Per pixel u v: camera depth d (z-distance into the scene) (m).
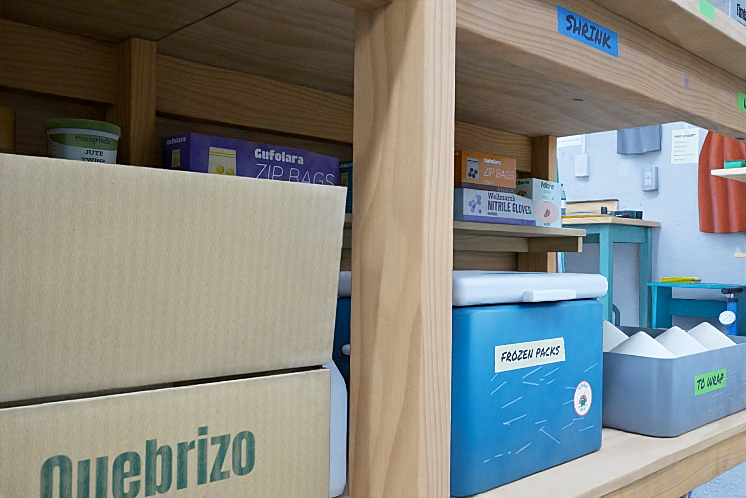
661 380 1.022
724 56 1.018
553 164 1.695
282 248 0.503
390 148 0.578
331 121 1.274
